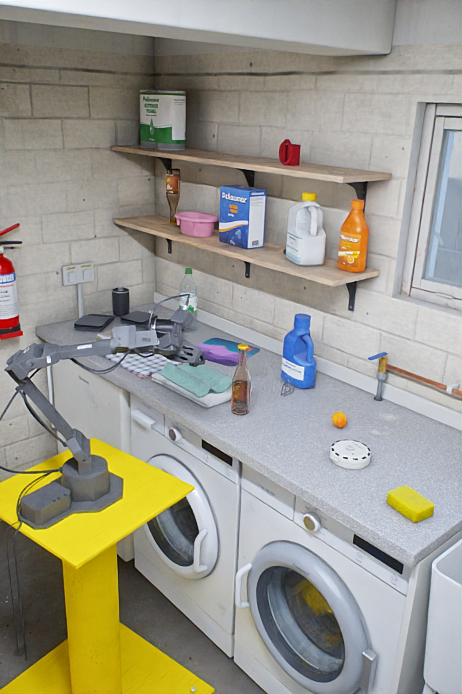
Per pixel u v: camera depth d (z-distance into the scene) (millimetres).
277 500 1818
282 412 2041
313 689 1808
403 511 1540
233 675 2161
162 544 2339
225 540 2070
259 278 2527
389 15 1834
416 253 2032
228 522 2035
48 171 2560
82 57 2517
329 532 1682
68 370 2623
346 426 1966
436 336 1978
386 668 1636
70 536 1578
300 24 1620
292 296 2411
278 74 2231
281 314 2477
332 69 2057
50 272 2696
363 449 1770
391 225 2015
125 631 2308
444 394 2001
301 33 1631
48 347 1600
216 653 2245
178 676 2135
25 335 2704
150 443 2302
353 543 1623
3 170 2439
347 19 1726
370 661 1632
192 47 2534
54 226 2647
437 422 2012
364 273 2034
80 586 1785
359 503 1587
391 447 1854
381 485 1666
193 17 1407
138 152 2552
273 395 2158
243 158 2307
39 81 2432
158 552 2336
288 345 2208
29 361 1545
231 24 1480
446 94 1788
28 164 2497
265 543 1911
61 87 2495
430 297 2021
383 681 1654
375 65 1936
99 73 2583
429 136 1901
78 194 2677
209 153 2475
